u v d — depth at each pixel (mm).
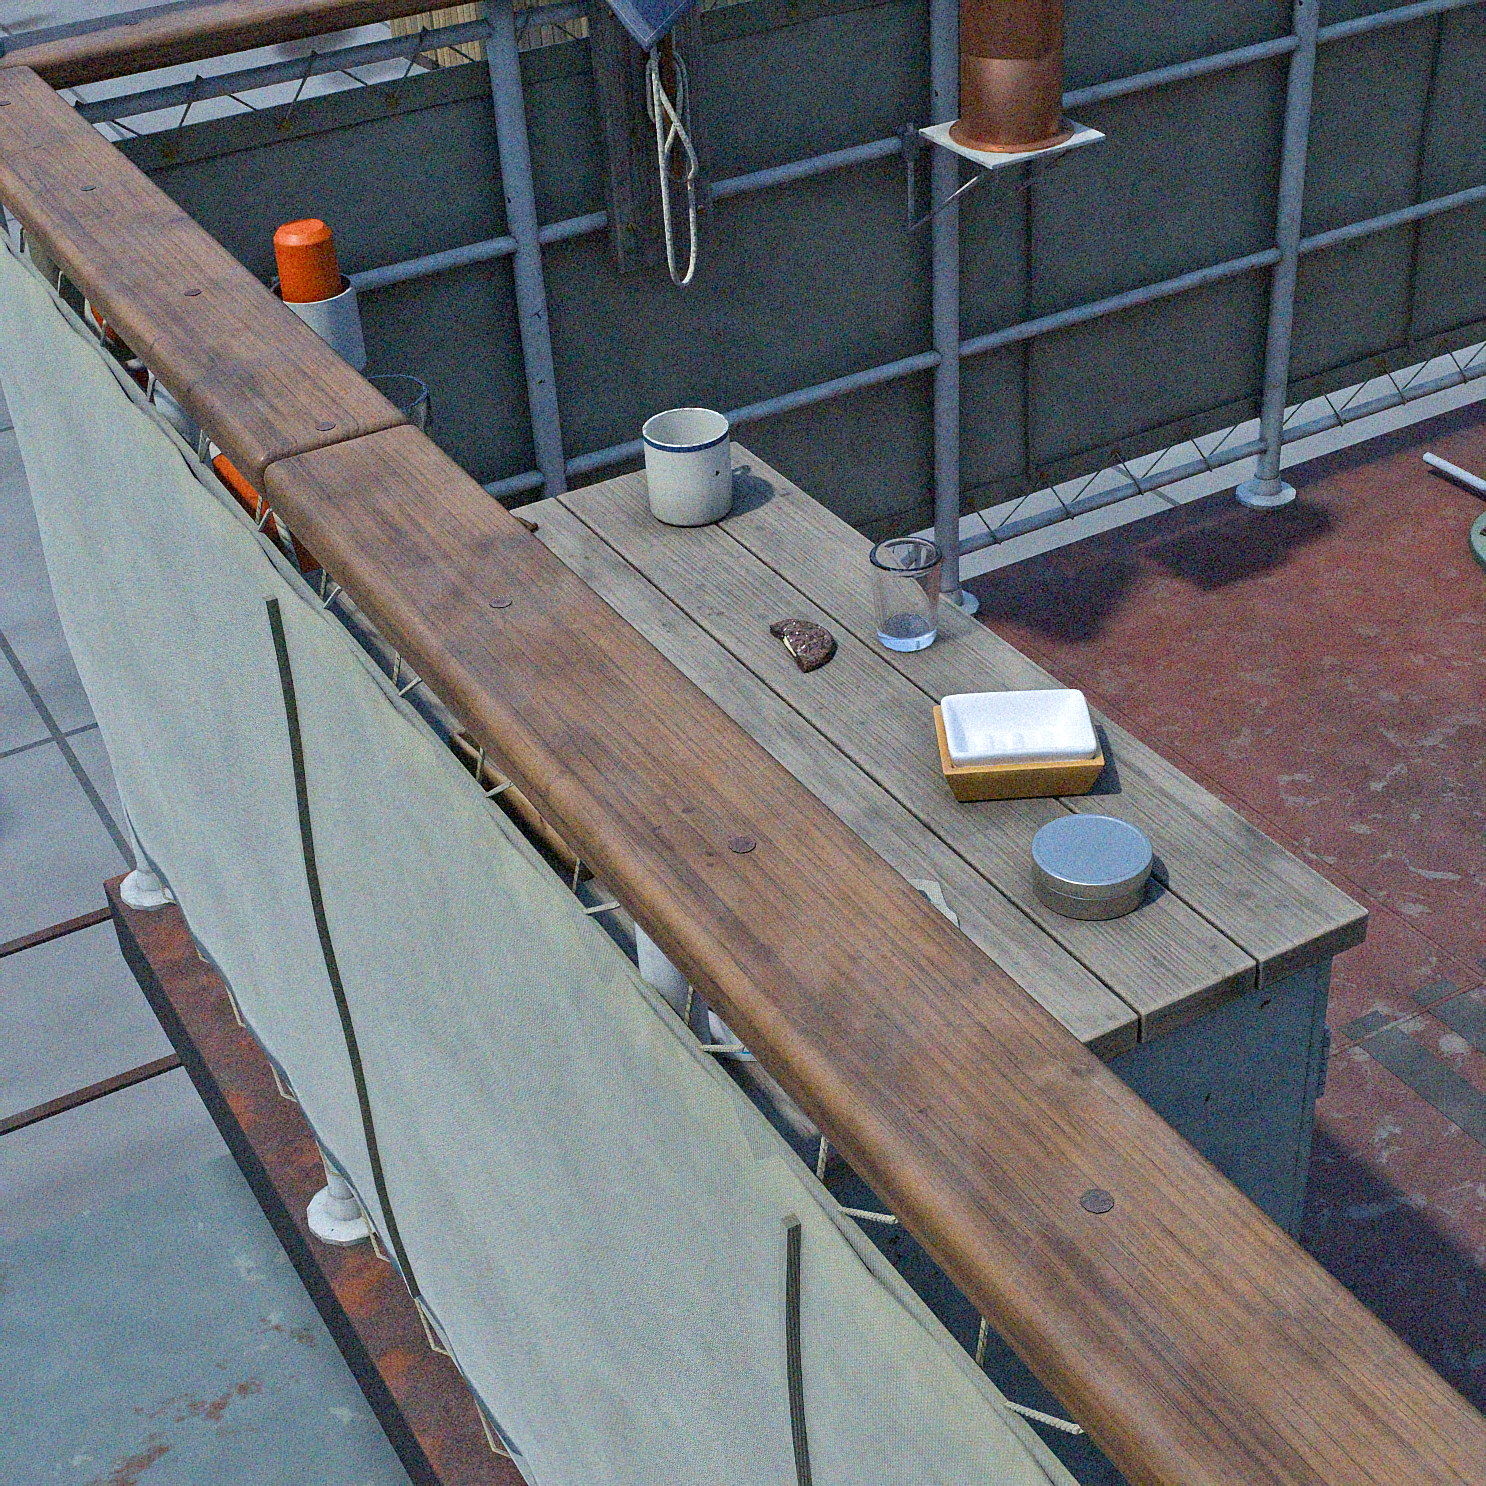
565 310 2965
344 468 1548
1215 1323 887
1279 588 3518
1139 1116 984
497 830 1427
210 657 2057
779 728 1865
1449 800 3036
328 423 1607
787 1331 1204
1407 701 3238
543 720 1272
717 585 2066
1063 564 3618
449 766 1491
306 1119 2413
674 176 2818
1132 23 3197
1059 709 1799
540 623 1361
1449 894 2871
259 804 2028
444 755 1493
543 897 1391
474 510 1487
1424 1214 2424
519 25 2703
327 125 2672
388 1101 1946
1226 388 3638
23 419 2528
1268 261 3501
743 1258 1262
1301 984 1654
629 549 2132
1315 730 3191
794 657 1951
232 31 2477
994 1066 1016
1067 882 1620
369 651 2005
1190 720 3230
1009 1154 970
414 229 2799
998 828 1734
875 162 3107
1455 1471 823
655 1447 1555
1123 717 3243
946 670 1925
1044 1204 944
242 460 1601
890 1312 1093
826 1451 1236
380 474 1538
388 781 1619
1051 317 3344
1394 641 3372
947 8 2984
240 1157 2731
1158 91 3282
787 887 1133
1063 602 3520
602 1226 1484
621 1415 1603
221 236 2679
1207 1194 944
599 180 2904
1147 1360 873
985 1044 1028
